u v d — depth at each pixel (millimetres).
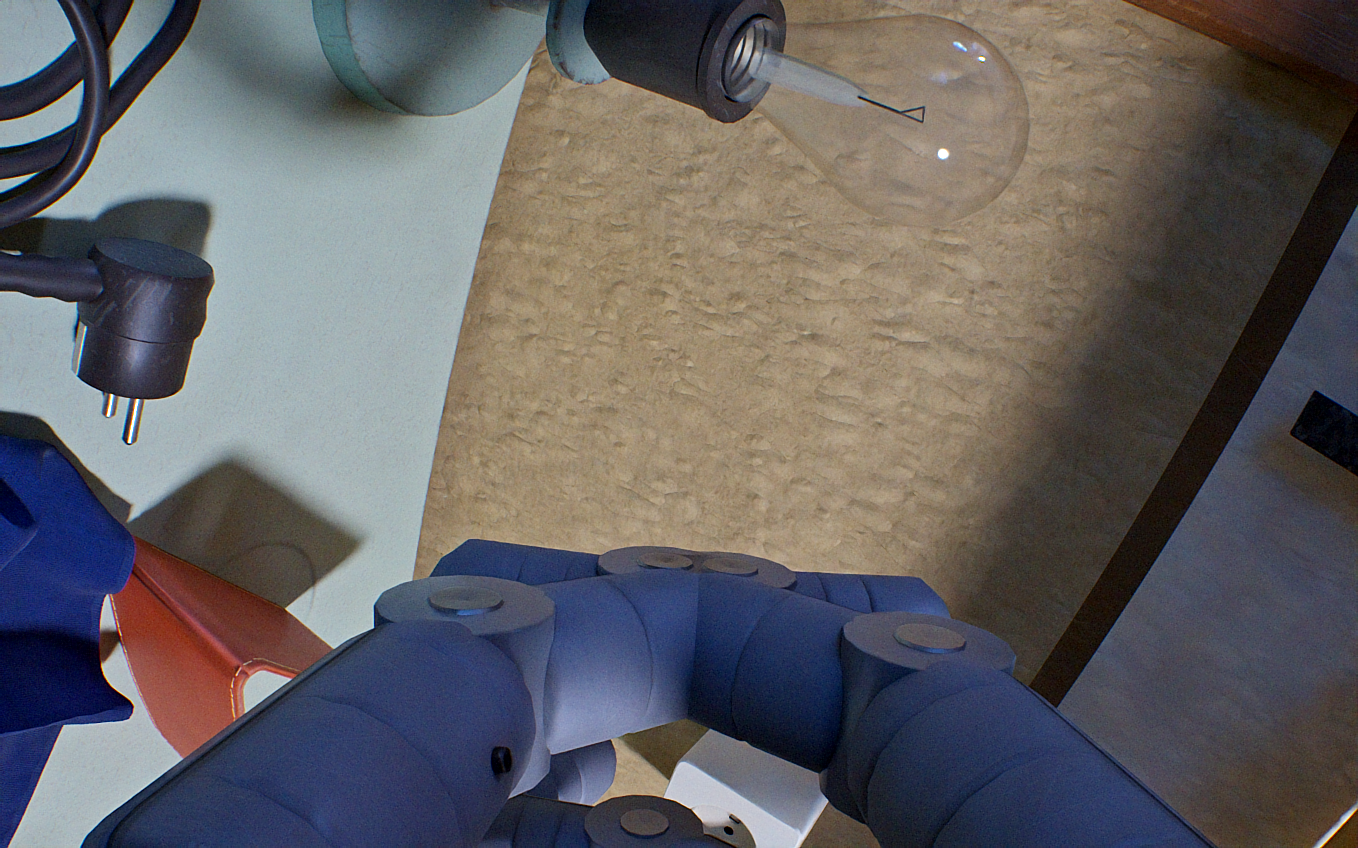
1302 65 224
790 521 376
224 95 224
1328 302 255
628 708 107
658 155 343
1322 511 279
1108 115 267
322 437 352
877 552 363
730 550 394
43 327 212
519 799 141
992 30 272
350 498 389
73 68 180
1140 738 339
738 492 382
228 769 57
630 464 401
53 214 198
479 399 428
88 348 209
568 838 134
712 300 356
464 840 73
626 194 355
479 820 76
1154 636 323
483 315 409
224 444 303
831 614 109
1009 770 74
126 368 214
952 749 80
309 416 338
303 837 53
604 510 417
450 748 73
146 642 277
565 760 160
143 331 210
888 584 130
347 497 387
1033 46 268
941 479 340
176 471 287
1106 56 259
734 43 219
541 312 394
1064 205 285
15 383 212
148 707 318
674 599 113
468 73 279
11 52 172
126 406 253
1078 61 264
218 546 325
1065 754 75
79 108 190
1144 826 64
